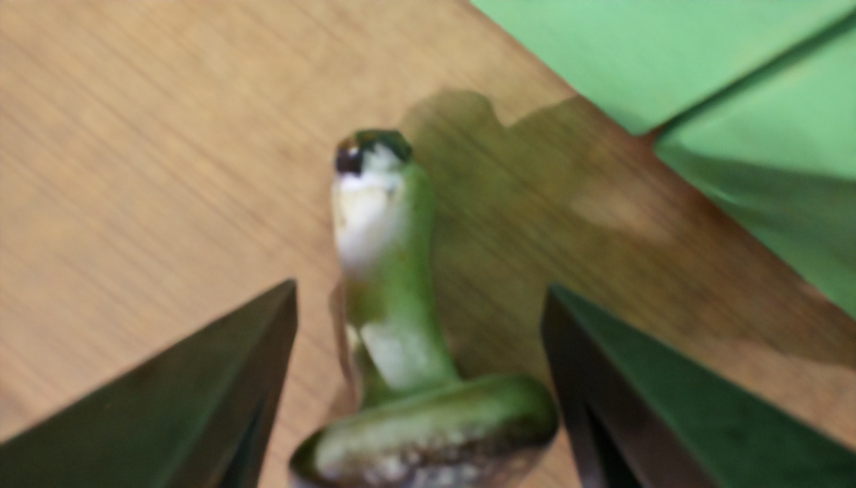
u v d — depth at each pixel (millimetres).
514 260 125
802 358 131
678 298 129
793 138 99
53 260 115
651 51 104
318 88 123
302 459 93
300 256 120
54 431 66
